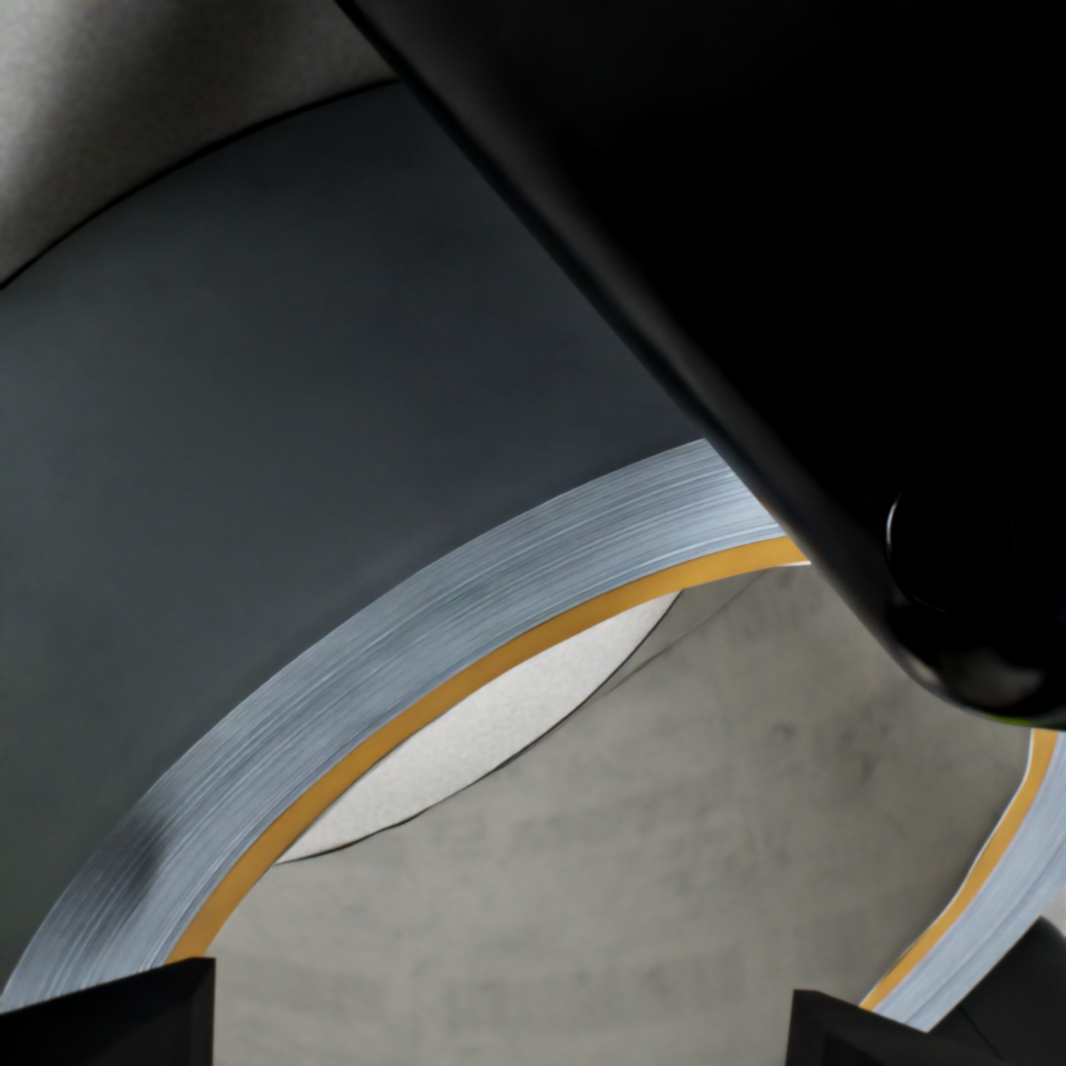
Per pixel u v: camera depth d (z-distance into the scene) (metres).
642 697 0.278
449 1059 0.260
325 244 0.198
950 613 0.130
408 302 0.193
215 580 0.184
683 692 0.275
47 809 0.186
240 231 0.200
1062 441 0.126
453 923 0.271
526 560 0.184
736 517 0.192
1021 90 0.130
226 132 0.207
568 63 0.152
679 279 0.144
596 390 0.187
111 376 0.197
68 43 0.194
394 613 0.181
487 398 0.187
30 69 0.194
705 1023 0.260
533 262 0.196
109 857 0.184
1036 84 0.129
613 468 0.182
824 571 0.139
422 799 0.279
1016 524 0.128
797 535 0.140
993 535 0.138
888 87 0.136
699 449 0.185
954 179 0.132
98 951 0.190
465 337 0.191
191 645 0.183
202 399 0.192
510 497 0.181
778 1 0.141
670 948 0.265
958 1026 0.340
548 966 0.267
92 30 0.194
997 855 0.248
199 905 0.192
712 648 0.273
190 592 0.185
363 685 0.184
